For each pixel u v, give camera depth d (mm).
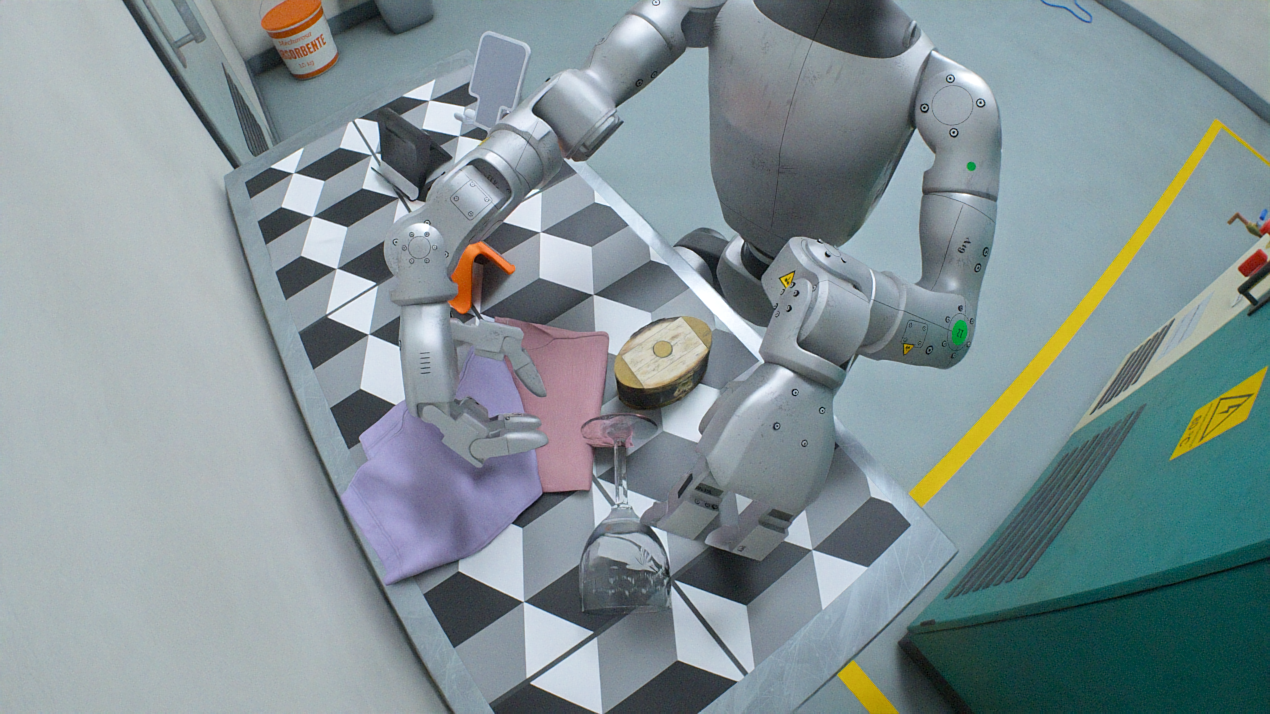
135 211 419
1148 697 537
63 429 209
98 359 268
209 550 282
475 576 491
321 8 2173
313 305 644
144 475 260
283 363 608
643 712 432
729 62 515
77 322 262
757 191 613
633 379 533
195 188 646
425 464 514
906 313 416
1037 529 936
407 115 816
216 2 2039
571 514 520
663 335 556
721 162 626
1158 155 2034
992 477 1373
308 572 393
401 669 434
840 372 359
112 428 251
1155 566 480
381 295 648
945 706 1101
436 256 416
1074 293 1662
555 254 671
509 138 450
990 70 2283
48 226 268
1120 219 1832
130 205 413
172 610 219
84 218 320
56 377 221
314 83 2309
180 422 333
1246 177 1994
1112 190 1910
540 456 540
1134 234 1795
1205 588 413
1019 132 2063
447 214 418
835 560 493
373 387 588
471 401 477
